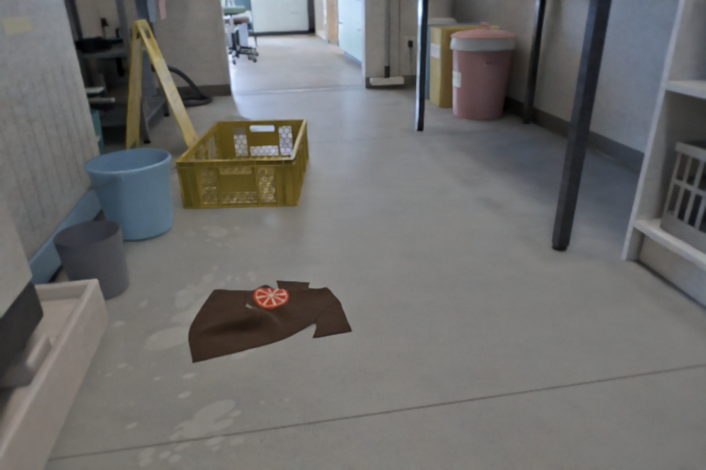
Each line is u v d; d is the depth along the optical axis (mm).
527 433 853
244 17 5829
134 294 1281
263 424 885
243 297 1252
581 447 824
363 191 1901
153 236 1575
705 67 1175
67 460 824
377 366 1015
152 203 1527
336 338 1100
